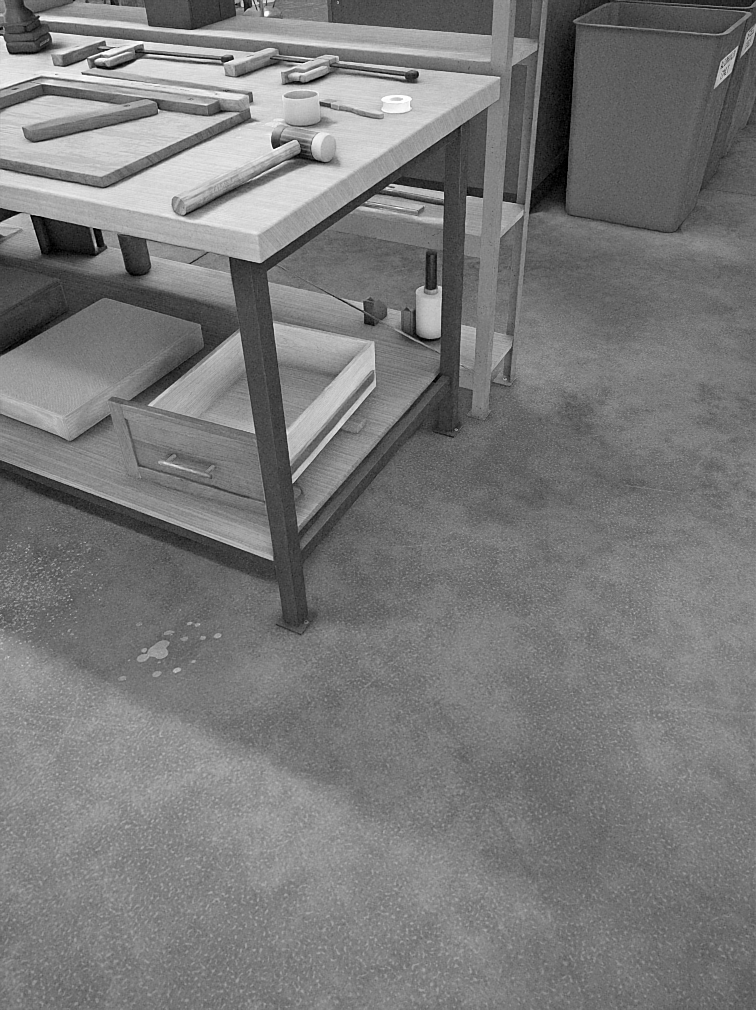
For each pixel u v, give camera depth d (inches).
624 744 59.81
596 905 51.22
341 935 50.27
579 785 57.44
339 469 72.45
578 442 87.73
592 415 91.45
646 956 48.90
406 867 53.36
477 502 80.72
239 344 80.76
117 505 71.58
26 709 63.54
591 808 56.11
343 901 51.82
